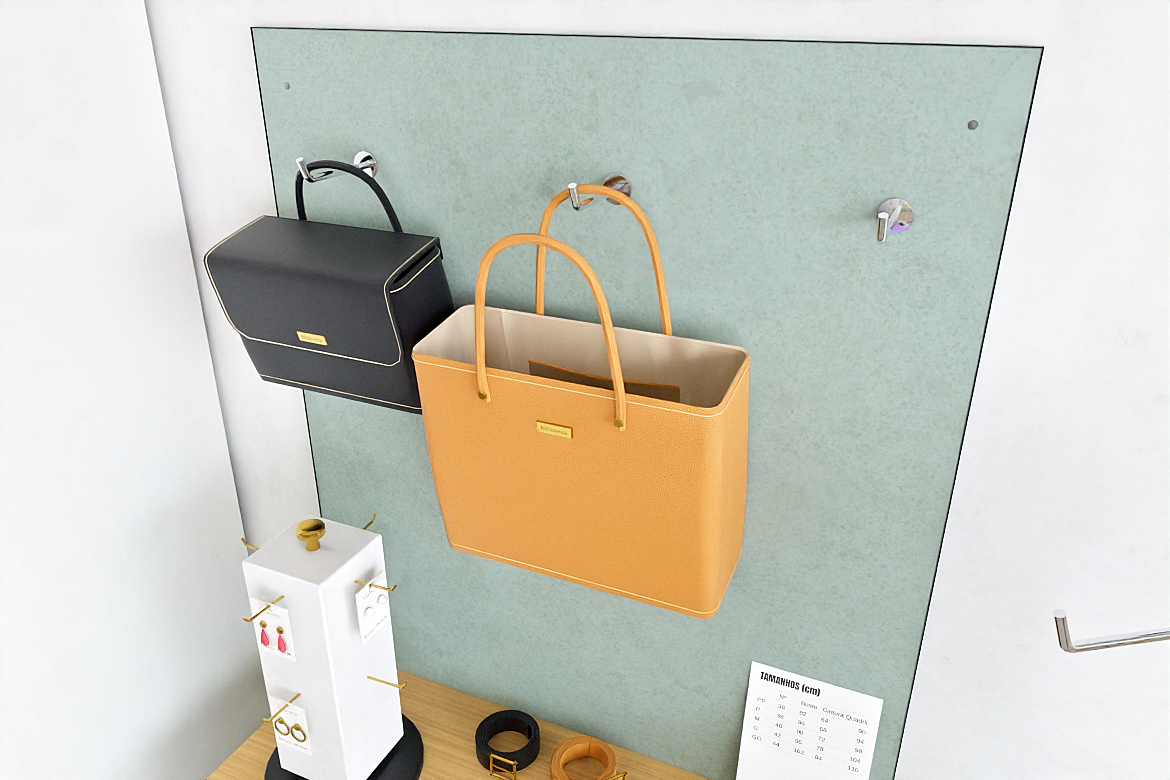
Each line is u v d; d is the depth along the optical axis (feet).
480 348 2.625
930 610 3.004
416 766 3.660
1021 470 2.695
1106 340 2.460
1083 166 2.324
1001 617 2.906
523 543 3.050
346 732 3.346
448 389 2.811
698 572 2.761
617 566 2.911
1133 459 2.549
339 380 3.206
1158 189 2.274
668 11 2.612
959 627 2.983
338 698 3.258
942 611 2.987
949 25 2.328
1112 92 2.236
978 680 3.030
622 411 2.527
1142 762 2.894
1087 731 2.933
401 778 3.601
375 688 3.481
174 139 3.616
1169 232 2.300
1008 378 2.608
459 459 2.958
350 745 3.387
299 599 3.109
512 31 2.836
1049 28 2.240
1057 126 2.314
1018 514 2.751
